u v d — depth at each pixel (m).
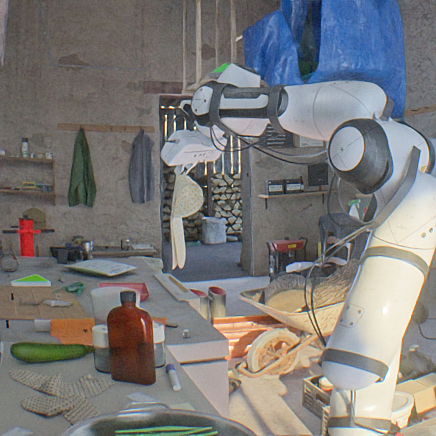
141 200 4.913
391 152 0.729
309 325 2.365
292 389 2.216
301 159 5.684
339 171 0.745
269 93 0.949
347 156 0.733
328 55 3.163
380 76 3.266
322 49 3.177
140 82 5.336
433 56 5.078
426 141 0.812
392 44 3.414
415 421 1.489
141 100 5.287
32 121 4.859
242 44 5.842
